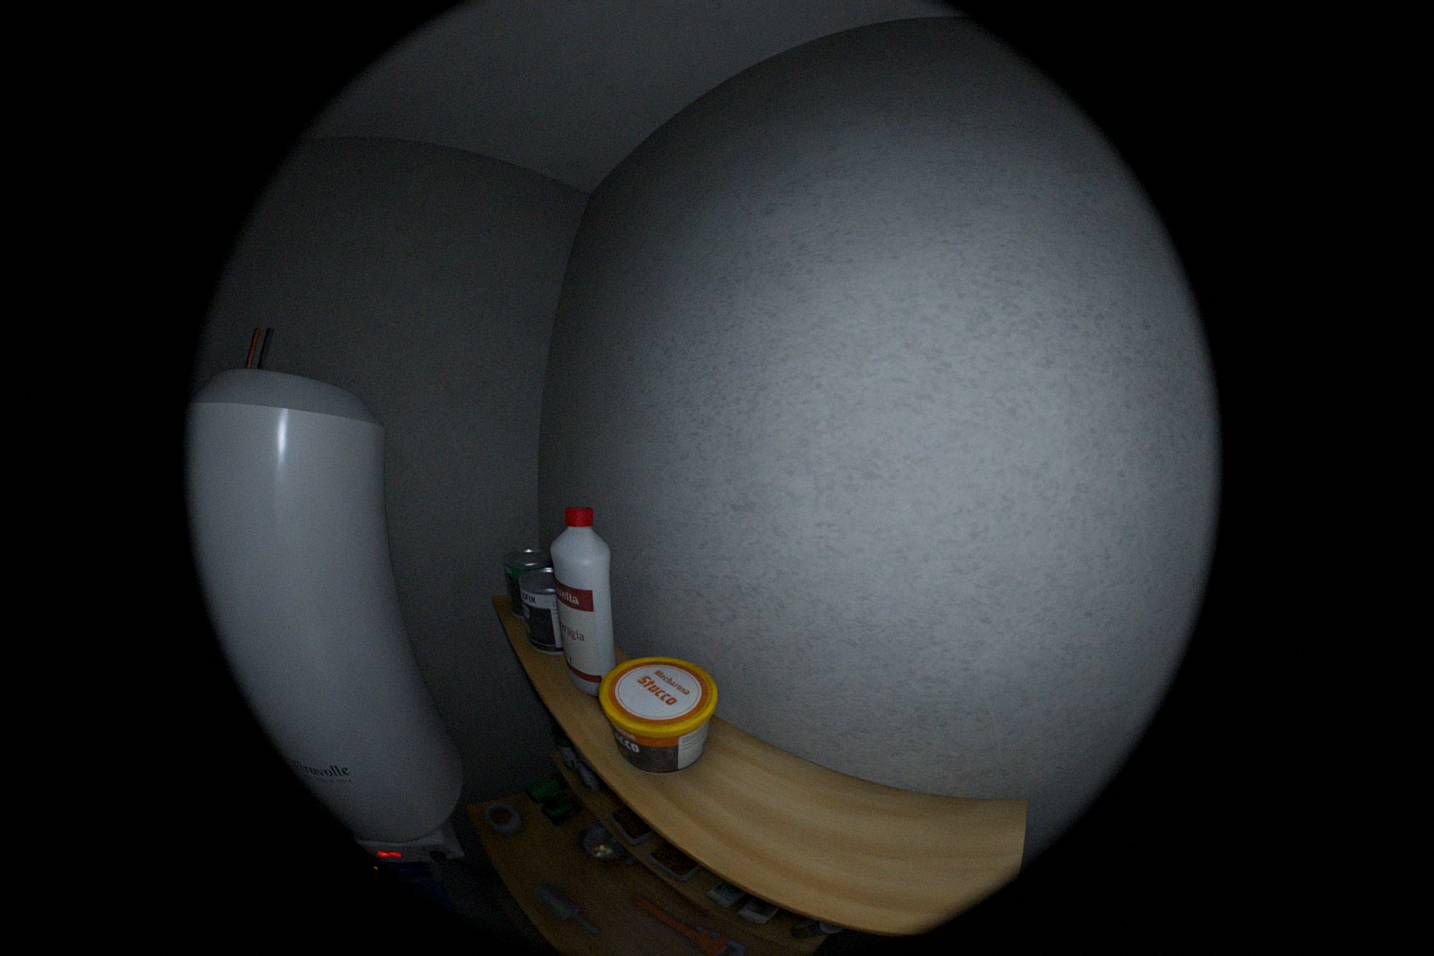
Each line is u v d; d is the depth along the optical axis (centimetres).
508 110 27.4
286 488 8.4
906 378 17.6
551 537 62.4
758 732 23.7
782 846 8.9
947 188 12.1
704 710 20.2
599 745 20.9
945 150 10.5
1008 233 9.6
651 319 38.3
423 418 47.2
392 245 31.2
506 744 50.5
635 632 38.8
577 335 56.7
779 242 24.6
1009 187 7.6
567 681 31.1
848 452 20.8
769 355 25.7
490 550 59.7
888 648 17.0
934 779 10.0
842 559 20.6
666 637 34.1
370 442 23.4
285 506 8.1
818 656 20.9
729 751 21.7
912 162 13.5
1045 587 9.3
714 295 30.5
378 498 26.0
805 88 18.5
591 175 62.8
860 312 19.8
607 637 30.4
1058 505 9.4
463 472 55.4
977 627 12.6
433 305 45.0
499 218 52.0
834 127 17.8
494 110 25.2
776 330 25.2
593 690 29.0
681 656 32.2
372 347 34.7
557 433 60.3
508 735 52.2
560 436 58.9
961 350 14.6
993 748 7.6
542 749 59.0
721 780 17.5
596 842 31.2
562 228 67.5
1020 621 10.2
